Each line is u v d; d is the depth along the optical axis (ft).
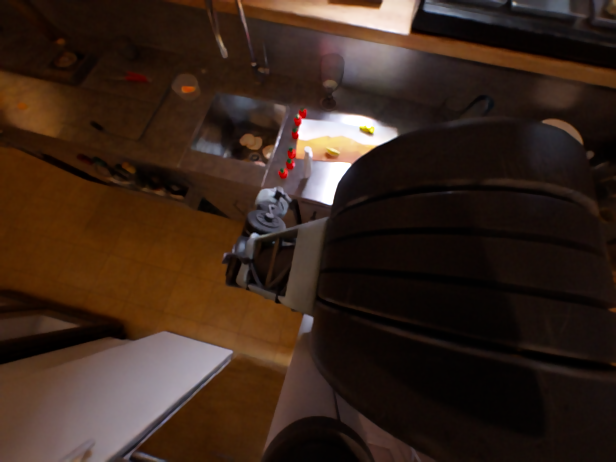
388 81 2.537
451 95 2.508
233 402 2.759
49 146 3.129
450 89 2.446
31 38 2.796
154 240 5.134
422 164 0.171
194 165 2.424
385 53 2.260
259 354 4.496
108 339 3.984
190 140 2.517
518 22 1.806
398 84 2.541
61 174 5.584
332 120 2.615
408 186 0.174
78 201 5.384
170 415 2.510
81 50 2.753
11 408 1.894
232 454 2.009
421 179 0.168
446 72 2.287
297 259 0.387
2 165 5.636
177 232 5.195
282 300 0.405
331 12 2.079
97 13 2.637
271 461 0.219
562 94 2.211
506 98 2.387
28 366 2.773
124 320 4.646
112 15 2.613
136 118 2.566
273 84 2.758
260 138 3.269
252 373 3.644
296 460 0.202
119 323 4.628
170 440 1.986
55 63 2.663
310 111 2.648
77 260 4.985
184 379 2.979
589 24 1.795
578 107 2.290
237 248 0.734
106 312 4.686
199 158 2.450
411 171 0.176
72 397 2.183
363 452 0.223
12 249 5.038
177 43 2.753
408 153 0.183
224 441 2.130
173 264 4.985
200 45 2.700
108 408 2.164
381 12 2.087
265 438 2.305
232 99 2.795
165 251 5.065
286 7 2.092
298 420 0.244
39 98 2.656
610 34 1.765
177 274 4.924
